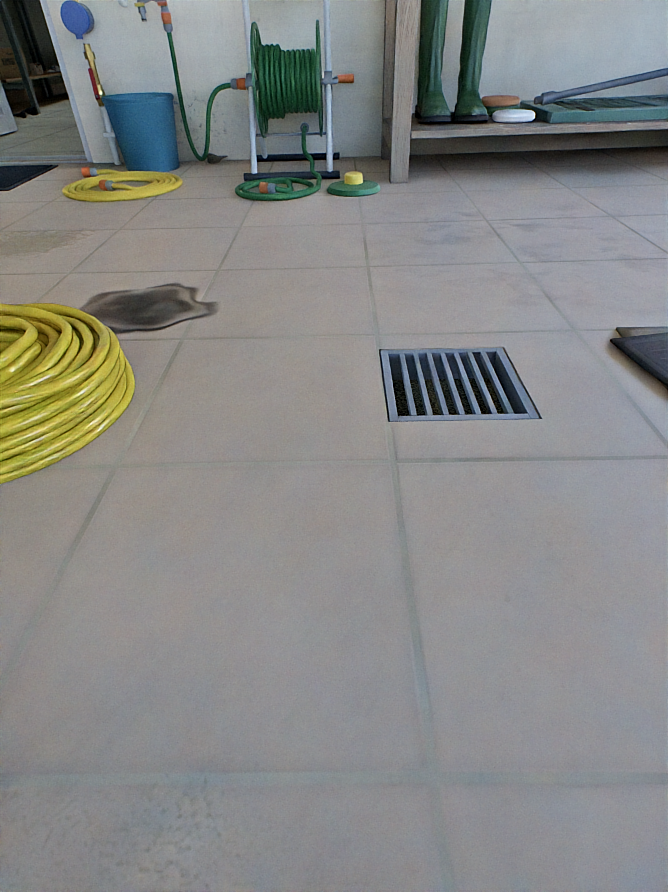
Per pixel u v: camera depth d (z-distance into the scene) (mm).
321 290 1025
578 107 1717
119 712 387
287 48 1938
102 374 650
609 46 1932
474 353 813
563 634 427
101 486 585
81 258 1214
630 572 474
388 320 908
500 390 722
